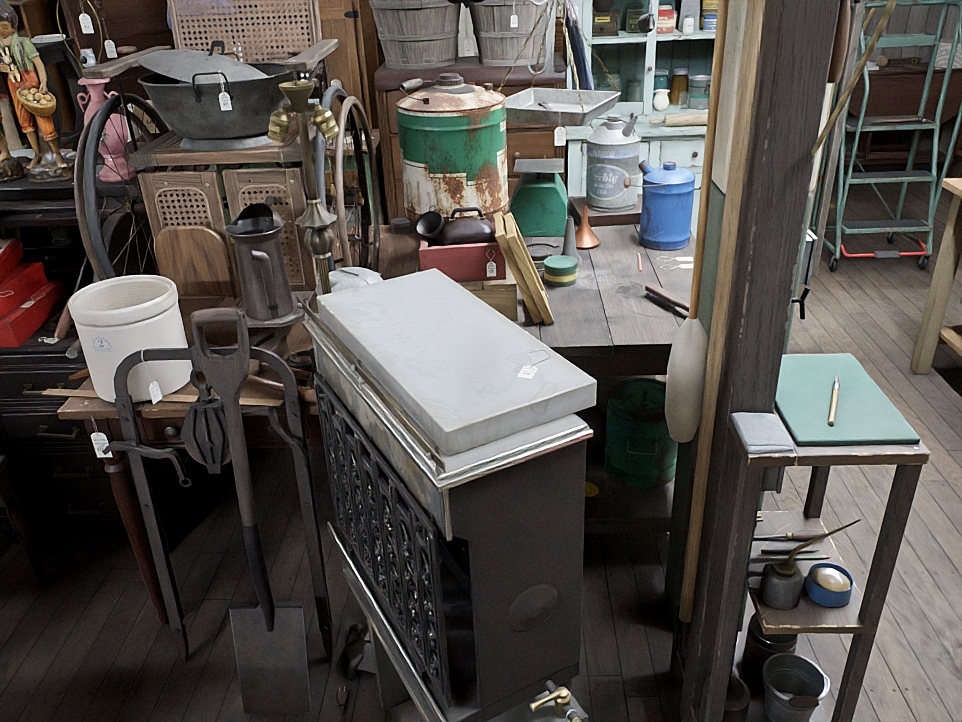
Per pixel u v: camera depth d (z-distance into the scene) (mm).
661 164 3977
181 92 1909
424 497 1207
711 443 1468
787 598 1527
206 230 2066
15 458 2372
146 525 1963
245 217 1992
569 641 1398
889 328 3682
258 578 1891
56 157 2455
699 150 3939
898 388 3218
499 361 1280
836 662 2058
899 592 2259
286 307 2015
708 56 4157
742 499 1363
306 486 1903
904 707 1935
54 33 5643
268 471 2898
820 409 1406
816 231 4145
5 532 2536
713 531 1561
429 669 1387
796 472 2762
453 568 1627
